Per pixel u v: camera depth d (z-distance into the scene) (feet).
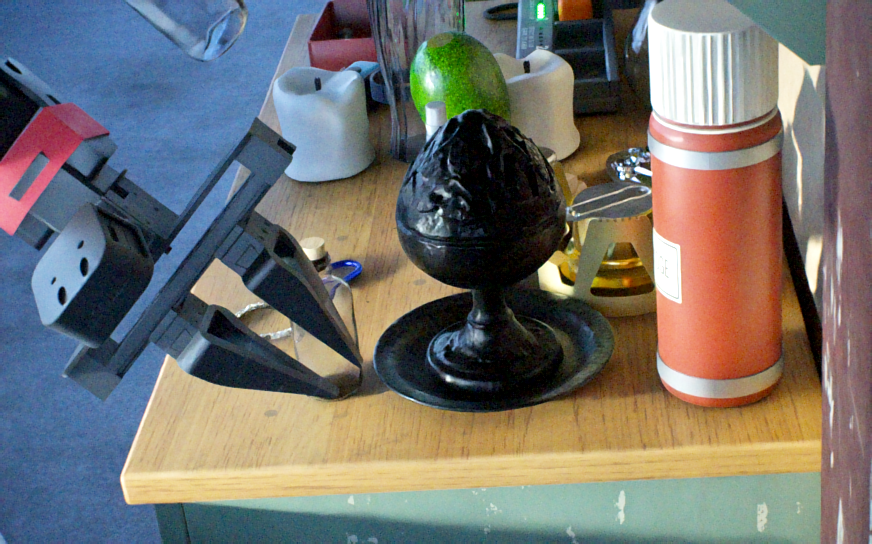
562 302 3.581
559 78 4.195
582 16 4.937
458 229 3.154
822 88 3.168
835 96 2.333
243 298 3.817
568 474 3.167
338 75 4.379
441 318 3.599
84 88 13.237
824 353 2.610
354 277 3.833
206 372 2.629
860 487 2.316
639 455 3.140
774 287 3.148
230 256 2.592
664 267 3.150
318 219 4.145
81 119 2.573
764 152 2.993
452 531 3.292
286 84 4.311
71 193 2.508
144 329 2.631
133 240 2.372
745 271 3.087
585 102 4.519
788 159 3.841
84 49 14.057
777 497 3.214
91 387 2.659
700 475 3.153
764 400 3.244
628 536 3.275
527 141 3.226
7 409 9.018
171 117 12.518
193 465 3.233
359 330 3.636
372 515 3.284
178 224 2.526
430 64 4.006
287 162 2.554
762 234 3.070
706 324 3.141
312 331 2.648
